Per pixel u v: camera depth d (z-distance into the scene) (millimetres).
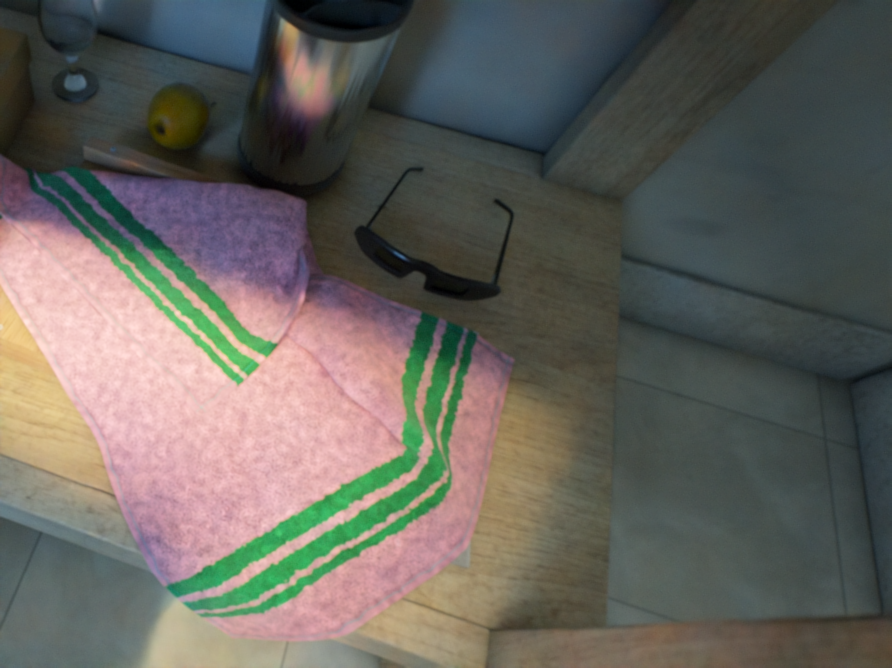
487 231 573
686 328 759
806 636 222
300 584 429
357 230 543
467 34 553
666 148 537
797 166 557
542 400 501
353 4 435
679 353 760
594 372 514
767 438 716
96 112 619
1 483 456
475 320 531
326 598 426
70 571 626
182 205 524
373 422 470
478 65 573
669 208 635
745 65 463
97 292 491
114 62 651
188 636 604
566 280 553
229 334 488
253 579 429
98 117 617
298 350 496
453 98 609
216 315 488
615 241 573
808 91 503
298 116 491
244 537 442
